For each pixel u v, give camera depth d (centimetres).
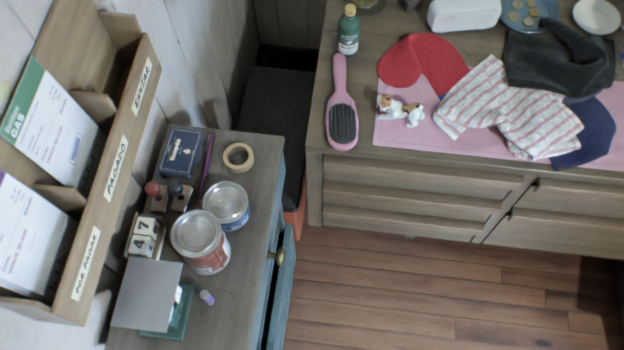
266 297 131.3
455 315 165.4
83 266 64.6
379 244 175.0
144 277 76.8
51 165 63.3
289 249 141.0
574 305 166.9
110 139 68.5
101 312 86.4
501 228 133.3
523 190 113.0
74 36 67.4
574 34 110.0
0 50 55.2
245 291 87.5
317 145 106.0
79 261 63.5
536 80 109.6
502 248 174.6
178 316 83.5
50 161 63.1
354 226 144.3
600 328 163.9
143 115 78.0
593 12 120.2
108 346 83.8
